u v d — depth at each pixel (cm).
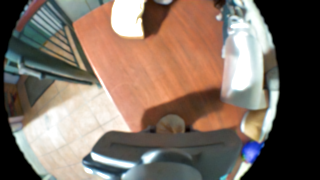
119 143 13.8
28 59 19.9
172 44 24.3
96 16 24.4
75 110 99.5
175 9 25.2
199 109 23.3
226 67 16.9
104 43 23.8
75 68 50.5
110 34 24.0
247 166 15.4
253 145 16.8
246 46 12.1
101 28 24.1
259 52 10.6
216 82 24.0
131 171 7.5
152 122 22.8
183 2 25.6
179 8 25.3
